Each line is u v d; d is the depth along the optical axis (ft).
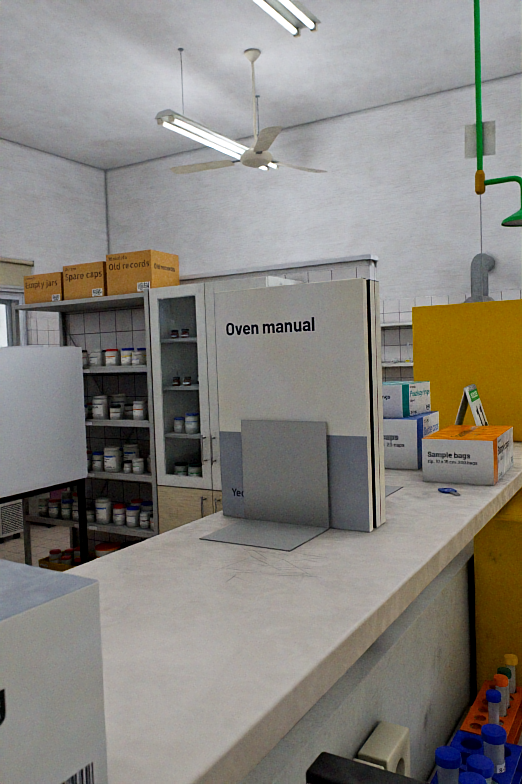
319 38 15.612
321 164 21.143
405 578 2.040
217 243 23.333
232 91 18.544
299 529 2.634
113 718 1.298
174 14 14.290
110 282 13.586
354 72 17.575
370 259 12.069
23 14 14.069
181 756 1.166
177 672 1.479
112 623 1.769
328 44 15.931
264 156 15.995
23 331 22.678
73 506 14.439
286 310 2.701
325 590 1.959
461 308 5.031
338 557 2.271
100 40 15.328
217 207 23.244
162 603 1.901
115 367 13.387
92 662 1.006
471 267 17.968
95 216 25.328
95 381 15.598
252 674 1.457
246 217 22.669
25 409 12.459
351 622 1.719
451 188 19.125
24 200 22.496
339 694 2.583
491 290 18.729
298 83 18.158
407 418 3.927
